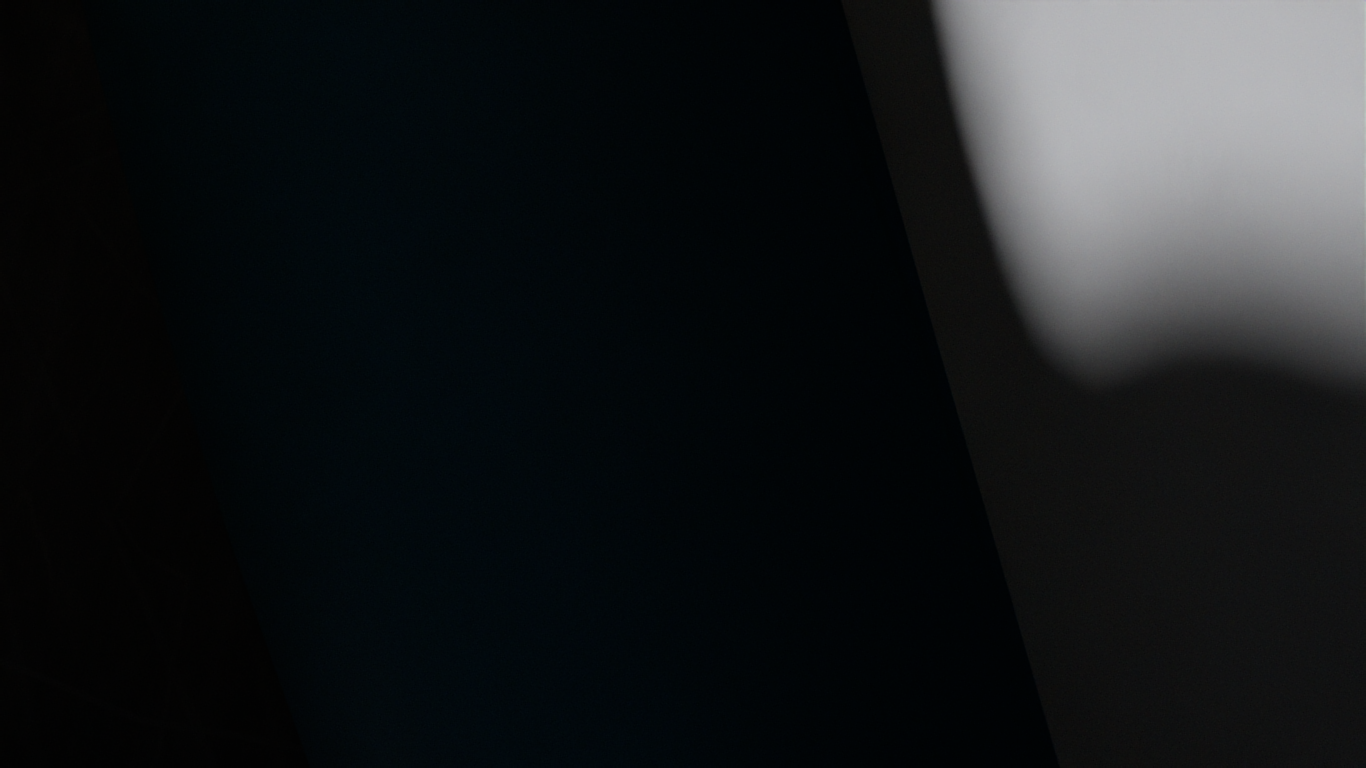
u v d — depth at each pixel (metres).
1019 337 0.091
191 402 0.167
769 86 0.142
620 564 0.145
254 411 0.157
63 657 0.227
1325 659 0.074
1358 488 0.069
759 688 0.144
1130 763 0.093
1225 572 0.079
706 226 0.142
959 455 0.142
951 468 0.142
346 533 0.154
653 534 0.144
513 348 0.145
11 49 0.226
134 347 0.227
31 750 0.227
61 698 0.227
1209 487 0.078
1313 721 0.076
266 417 0.156
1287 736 0.078
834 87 0.142
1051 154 0.083
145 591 0.227
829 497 0.142
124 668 0.227
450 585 0.149
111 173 0.227
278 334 0.154
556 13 0.143
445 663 0.151
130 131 0.163
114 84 0.164
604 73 0.143
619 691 0.146
